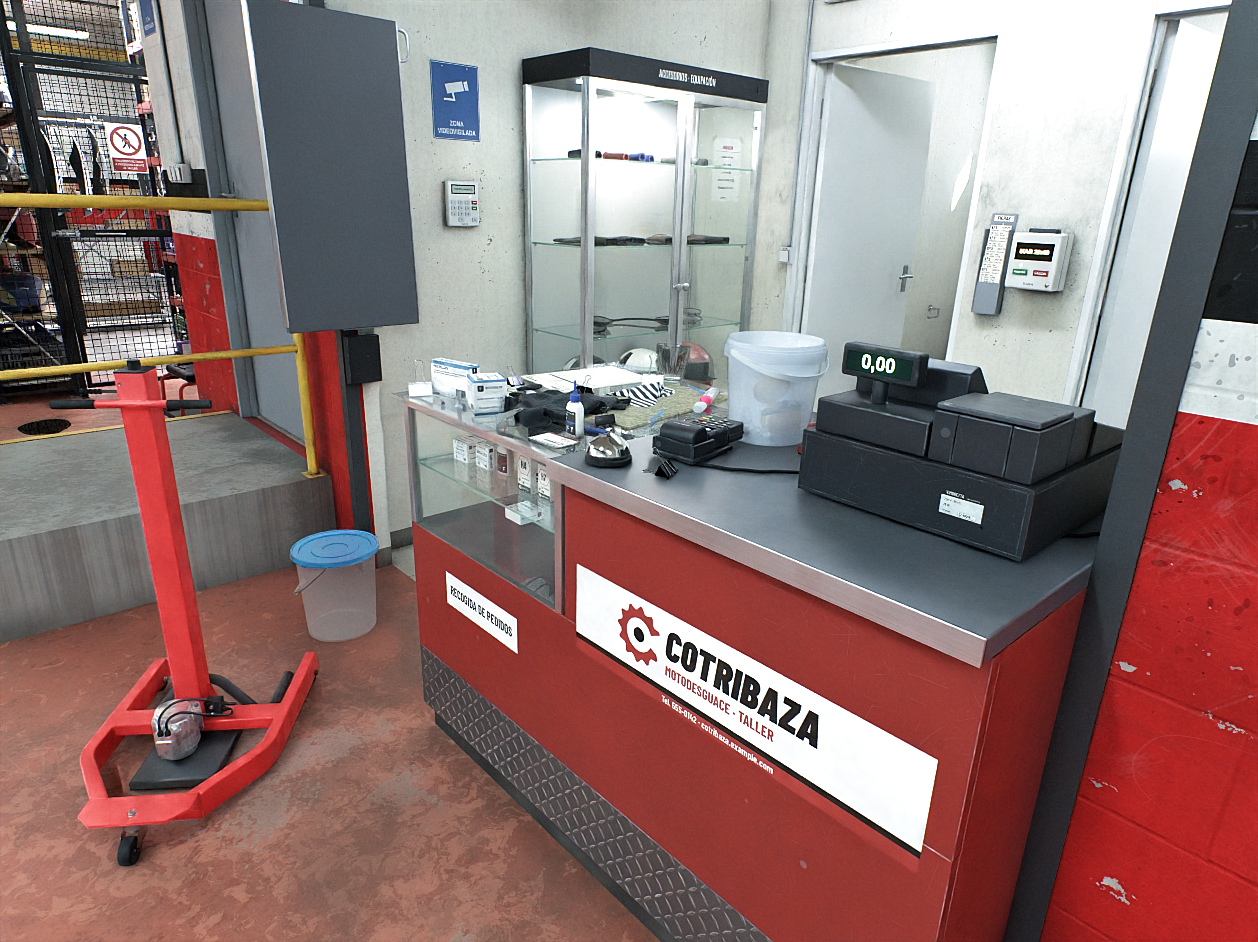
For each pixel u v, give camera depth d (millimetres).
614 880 1670
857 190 4204
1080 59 2975
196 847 1780
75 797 1916
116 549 2693
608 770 1546
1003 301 3356
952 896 1035
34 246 5338
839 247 4242
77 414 5092
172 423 3748
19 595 2543
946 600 952
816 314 4278
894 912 1083
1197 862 1047
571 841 1773
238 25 3103
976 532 1080
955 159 5427
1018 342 3344
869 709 1045
